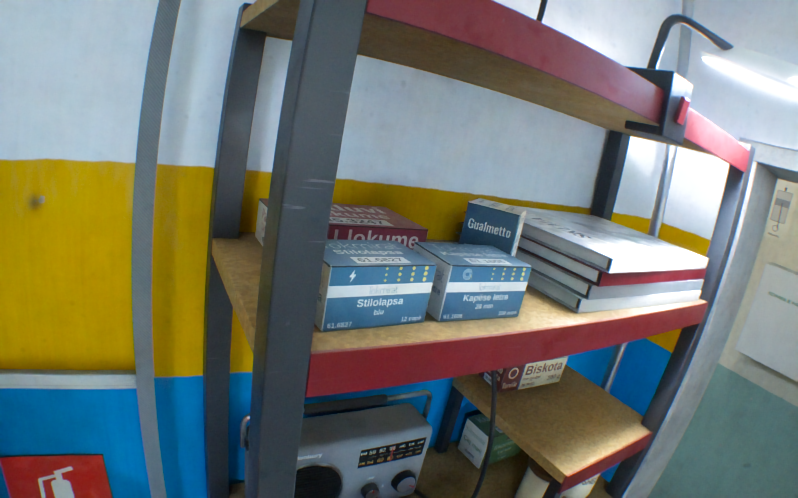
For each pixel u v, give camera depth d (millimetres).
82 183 422
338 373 299
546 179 731
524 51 284
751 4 696
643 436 640
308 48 222
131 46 400
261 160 510
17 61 345
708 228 831
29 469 469
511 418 660
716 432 1956
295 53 236
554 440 615
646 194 895
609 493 711
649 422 663
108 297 472
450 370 349
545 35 288
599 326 436
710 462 1956
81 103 394
